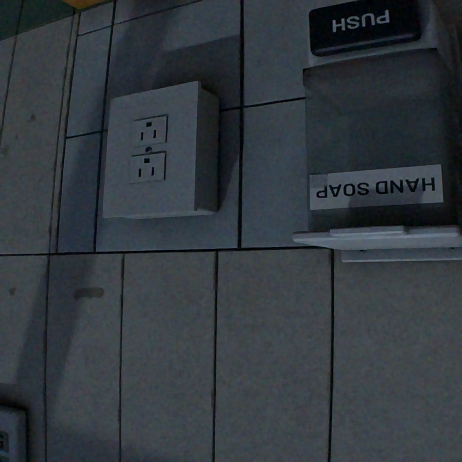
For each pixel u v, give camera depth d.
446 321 0.357
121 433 0.472
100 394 0.489
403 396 0.363
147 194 0.442
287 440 0.397
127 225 0.501
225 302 0.440
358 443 0.372
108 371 0.488
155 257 0.480
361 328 0.385
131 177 0.451
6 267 0.574
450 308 0.357
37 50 0.609
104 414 0.484
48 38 0.603
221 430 0.425
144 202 0.443
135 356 0.475
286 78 0.444
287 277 0.418
